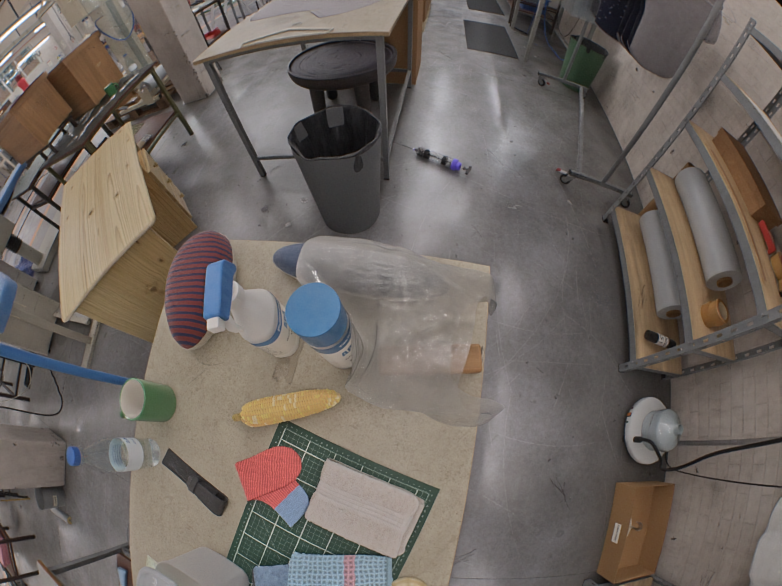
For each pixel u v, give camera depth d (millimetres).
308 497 470
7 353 246
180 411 512
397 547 424
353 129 1150
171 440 499
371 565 429
